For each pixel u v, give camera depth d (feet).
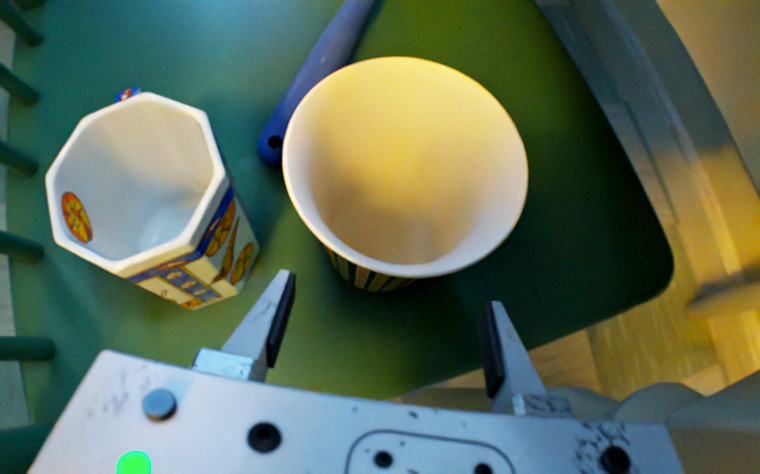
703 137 2.344
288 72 0.943
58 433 0.201
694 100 2.344
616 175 0.940
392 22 1.013
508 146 0.538
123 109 0.527
